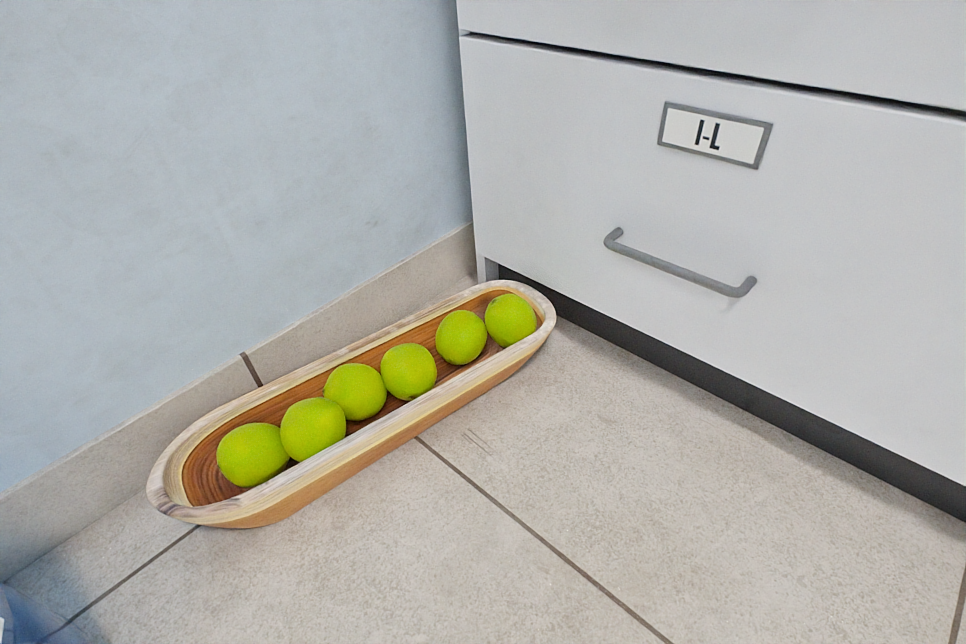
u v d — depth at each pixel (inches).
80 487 19.86
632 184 19.10
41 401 17.83
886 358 16.14
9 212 15.02
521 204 23.75
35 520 19.12
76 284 17.09
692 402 24.19
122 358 19.26
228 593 18.57
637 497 20.67
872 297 15.47
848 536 19.09
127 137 16.37
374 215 25.35
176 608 18.26
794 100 14.13
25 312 16.37
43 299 16.58
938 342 14.89
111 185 16.61
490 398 24.95
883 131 13.15
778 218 16.12
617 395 24.72
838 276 15.81
